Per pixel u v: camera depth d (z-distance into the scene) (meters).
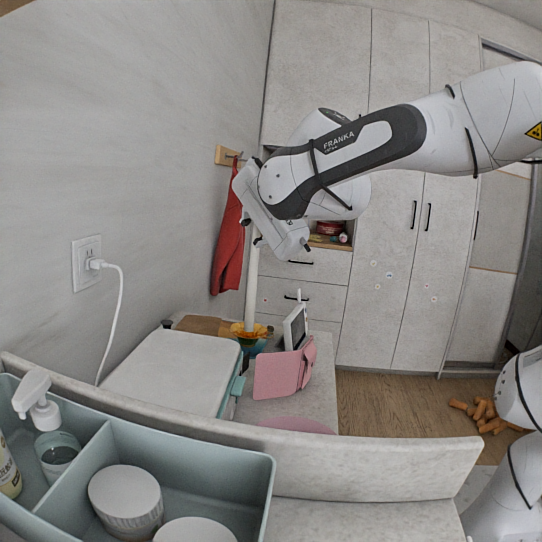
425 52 1.727
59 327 0.468
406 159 0.344
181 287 1.041
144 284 0.780
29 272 0.391
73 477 0.196
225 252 1.291
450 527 0.232
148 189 0.738
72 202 0.473
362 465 0.268
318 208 0.469
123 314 0.688
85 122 0.462
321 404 0.591
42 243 0.414
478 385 2.066
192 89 0.877
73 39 0.366
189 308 1.139
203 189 1.133
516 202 1.895
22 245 0.371
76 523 0.186
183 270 1.043
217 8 0.903
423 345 2.129
